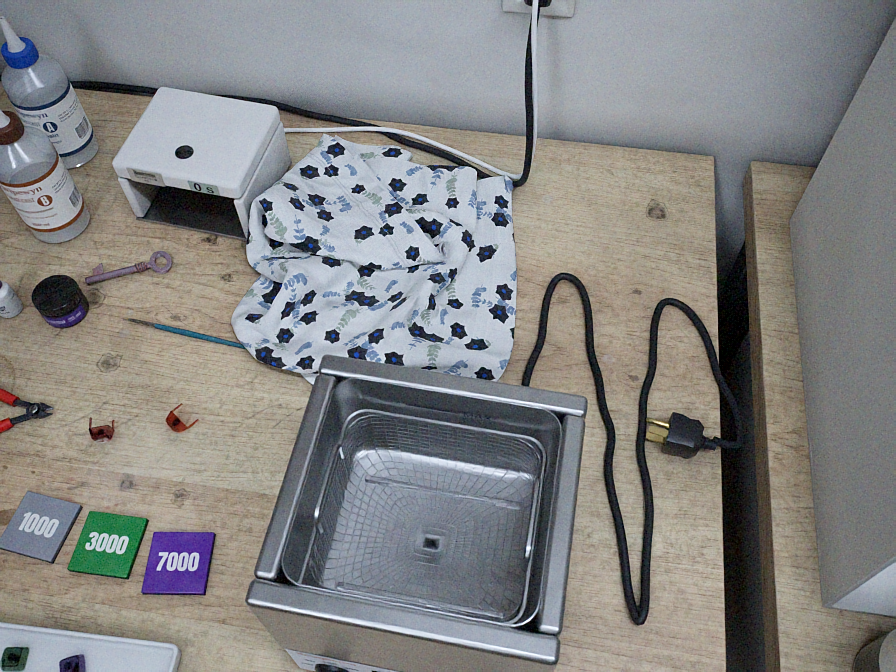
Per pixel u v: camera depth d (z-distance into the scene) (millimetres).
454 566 581
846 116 735
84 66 960
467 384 543
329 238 811
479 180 890
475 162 907
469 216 850
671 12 786
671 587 660
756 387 782
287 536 490
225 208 871
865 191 671
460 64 875
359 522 590
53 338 789
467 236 826
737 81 840
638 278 825
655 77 851
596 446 726
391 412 578
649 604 653
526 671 477
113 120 948
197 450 726
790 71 821
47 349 782
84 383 762
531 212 872
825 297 730
